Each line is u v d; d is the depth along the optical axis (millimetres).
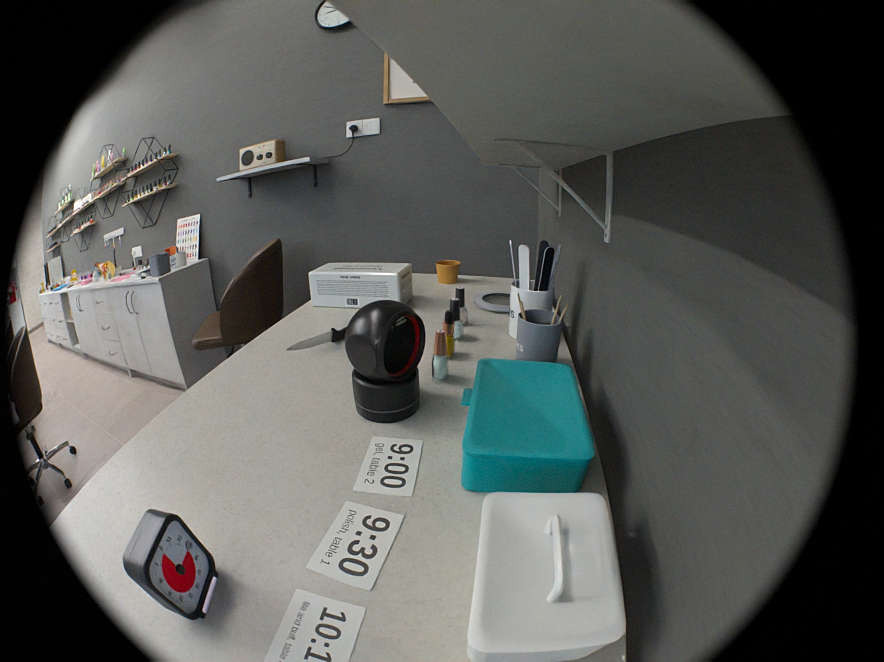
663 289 274
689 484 186
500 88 189
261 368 567
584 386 562
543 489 315
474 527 291
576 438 320
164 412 425
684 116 152
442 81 180
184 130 1552
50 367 1928
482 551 211
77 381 1778
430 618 203
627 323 374
